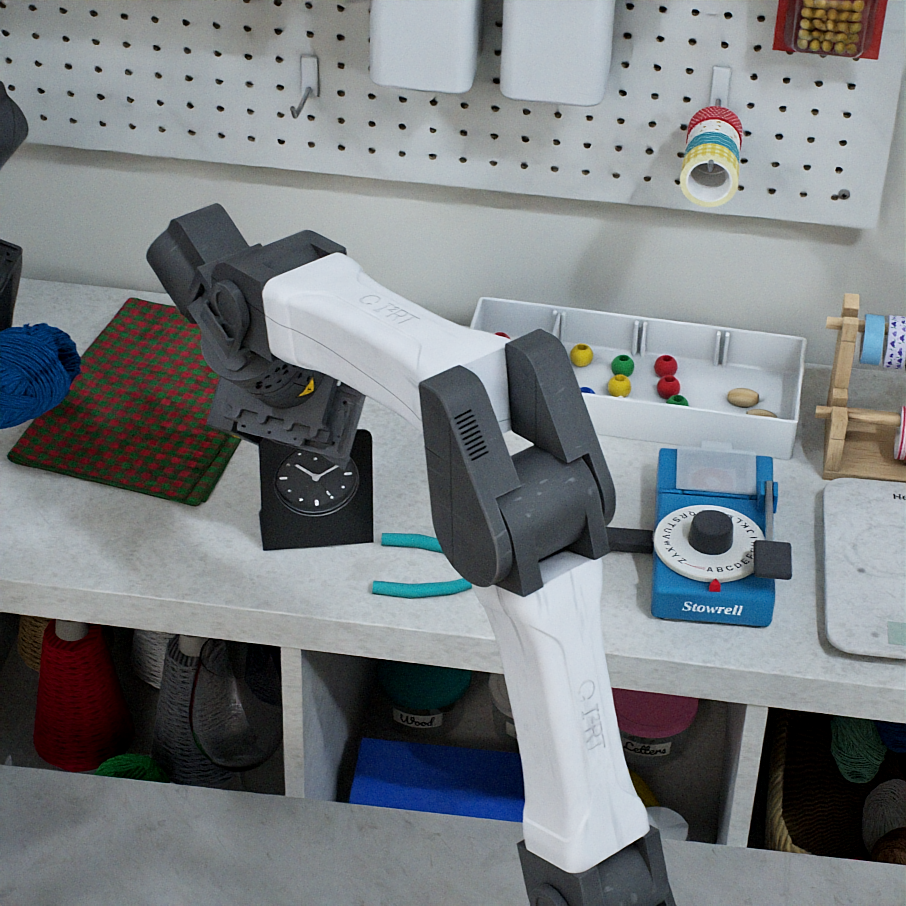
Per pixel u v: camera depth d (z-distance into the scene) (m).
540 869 1.404
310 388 1.580
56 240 2.001
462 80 1.723
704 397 1.889
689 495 1.741
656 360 1.904
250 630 1.689
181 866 1.572
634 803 1.387
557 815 1.373
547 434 1.307
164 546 1.729
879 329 1.780
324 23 1.799
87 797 1.620
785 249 1.896
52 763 2.021
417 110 1.836
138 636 2.096
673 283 1.934
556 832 1.378
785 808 2.018
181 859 1.577
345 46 1.809
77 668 1.965
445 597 1.692
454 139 1.848
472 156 1.855
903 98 1.794
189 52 1.836
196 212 1.512
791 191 1.831
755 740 1.687
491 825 1.610
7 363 1.680
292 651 1.701
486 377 1.307
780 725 1.906
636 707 2.057
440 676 2.081
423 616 1.675
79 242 1.999
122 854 1.579
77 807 1.613
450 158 1.859
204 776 2.003
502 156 1.851
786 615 1.687
